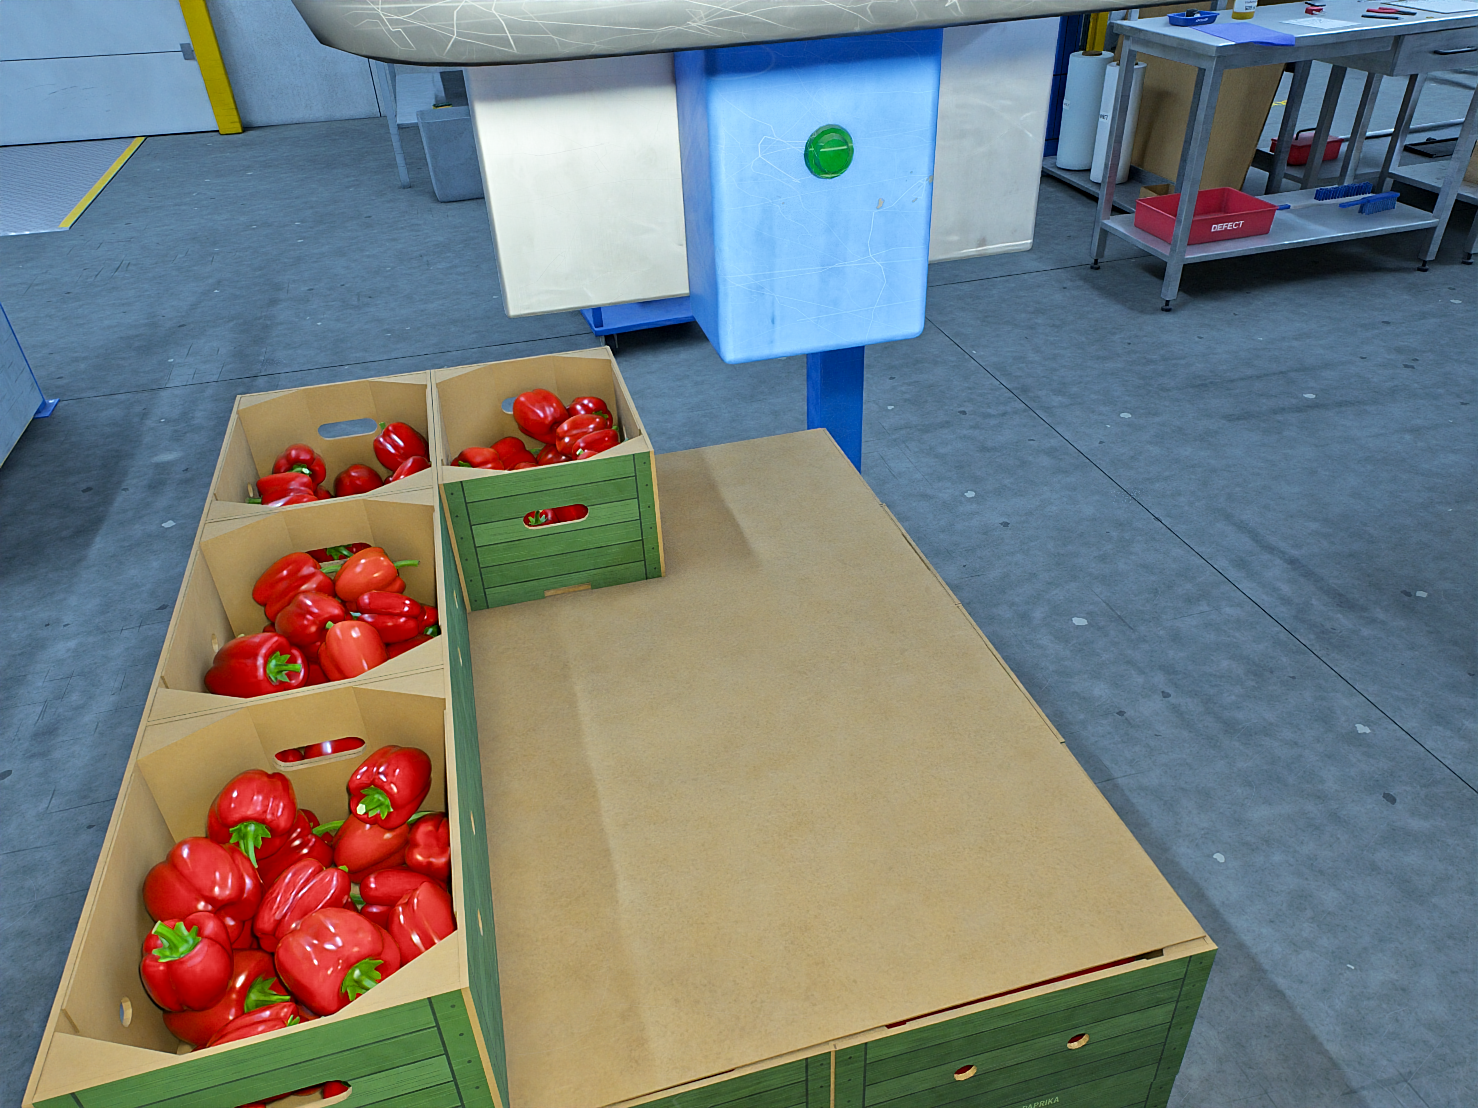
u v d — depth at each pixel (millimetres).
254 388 3727
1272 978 1699
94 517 3031
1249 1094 1550
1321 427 3195
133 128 7050
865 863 1169
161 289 4611
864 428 3309
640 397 3557
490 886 1155
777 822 1222
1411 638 2375
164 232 5306
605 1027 1021
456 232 5163
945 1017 1020
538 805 1259
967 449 3171
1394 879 1848
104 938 900
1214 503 2868
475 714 1386
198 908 961
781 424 3354
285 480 1624
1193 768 2074
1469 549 2647
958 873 1154
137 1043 935
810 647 1484
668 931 1107
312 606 1318
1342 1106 1534
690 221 497
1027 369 3620
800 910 1122
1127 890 1129
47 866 1987
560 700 1412
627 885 1157
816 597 1581
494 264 4749
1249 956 1733
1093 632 2431
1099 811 1219
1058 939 1082
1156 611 2487
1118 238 4706
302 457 1680
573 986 1059
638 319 3803
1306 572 2593
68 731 2290
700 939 1097
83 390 3759
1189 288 4174
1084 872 1150
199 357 3974
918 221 472
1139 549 2701
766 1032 1010
